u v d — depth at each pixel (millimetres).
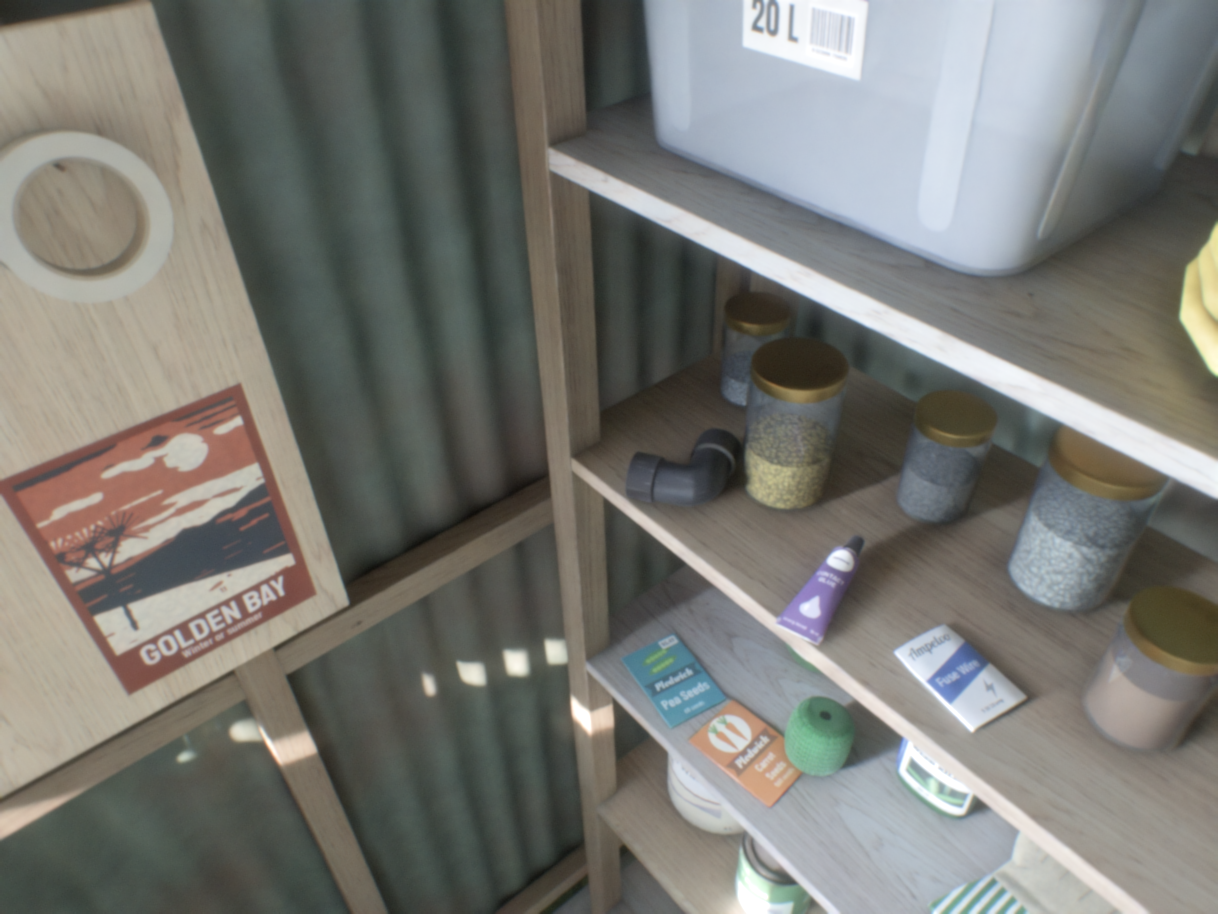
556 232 815
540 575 1342
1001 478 936
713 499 927
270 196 805
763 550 871
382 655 1205
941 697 736
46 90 602
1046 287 566
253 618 941
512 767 1572
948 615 804
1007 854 1005
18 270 600
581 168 739
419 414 1028
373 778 1337
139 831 1072
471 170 923
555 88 739
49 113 610
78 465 742
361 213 867
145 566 829
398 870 1493
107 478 764
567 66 735
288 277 856
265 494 873
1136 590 818
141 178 625
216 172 755
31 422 702
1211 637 638
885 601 818
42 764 866
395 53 815
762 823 1041
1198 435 454
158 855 1112
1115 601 809
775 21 594
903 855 1008
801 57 592
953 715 727
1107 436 478
